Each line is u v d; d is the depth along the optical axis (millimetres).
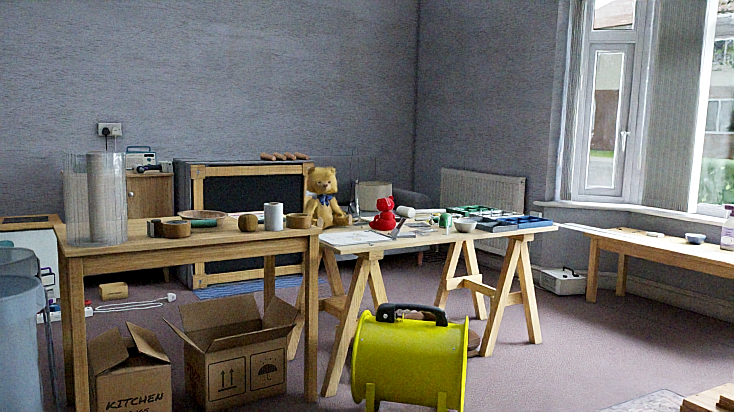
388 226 2717
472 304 3742
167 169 3934
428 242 2535
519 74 4330
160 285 3986
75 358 1911
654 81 3831
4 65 3738
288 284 4069
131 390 2092
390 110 5301
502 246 4452
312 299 2343
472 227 2705
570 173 4156
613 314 3614
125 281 4060
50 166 3951
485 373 2725
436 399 2115
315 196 4634
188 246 2064
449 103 5025
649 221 3946
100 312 3422
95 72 4014
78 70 3959
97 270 1919
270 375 2424
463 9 4807
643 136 4077
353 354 2130
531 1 4194
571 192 4144
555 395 2523
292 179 4155
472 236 2664
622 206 4056
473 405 2416
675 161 3742
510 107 4426
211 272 3939
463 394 2323
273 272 2721
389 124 5317
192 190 3821
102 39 4009
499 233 2750
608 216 4109
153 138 4271
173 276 4214
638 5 3992
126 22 4072
